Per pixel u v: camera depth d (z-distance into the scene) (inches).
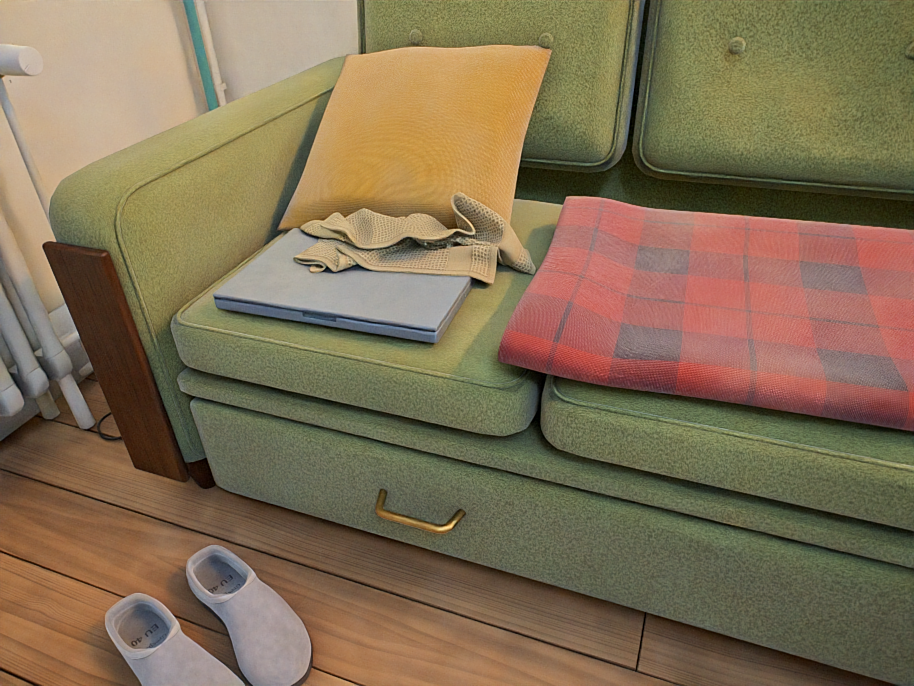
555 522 34.07
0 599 41.82
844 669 32.45
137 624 39.42
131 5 59.86
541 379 32.94
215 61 65.54
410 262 37.40
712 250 36.29
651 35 43.86
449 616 39.57
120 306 36.42
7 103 46.56
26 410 55.94
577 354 28.81
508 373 31.54
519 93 42.78
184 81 67.14
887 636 30.34
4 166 51.65
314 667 37.37
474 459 34.03
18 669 37.95
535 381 32.03
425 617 39.58
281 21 62.23
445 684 36.22
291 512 46.70
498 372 31.54
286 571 42.66
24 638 39.53
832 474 26.67
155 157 37.70
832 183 43.54
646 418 28.97
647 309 31.80
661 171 46.85
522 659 37.20
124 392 40.61
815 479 27.07
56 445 53.48
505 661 37.15
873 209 46.23
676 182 50.29
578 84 45.56
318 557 43.45
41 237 55.52
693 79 43.22
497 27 46.08
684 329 30.20
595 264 34.01
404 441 35.21
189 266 39.36
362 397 34.09
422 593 40.93
